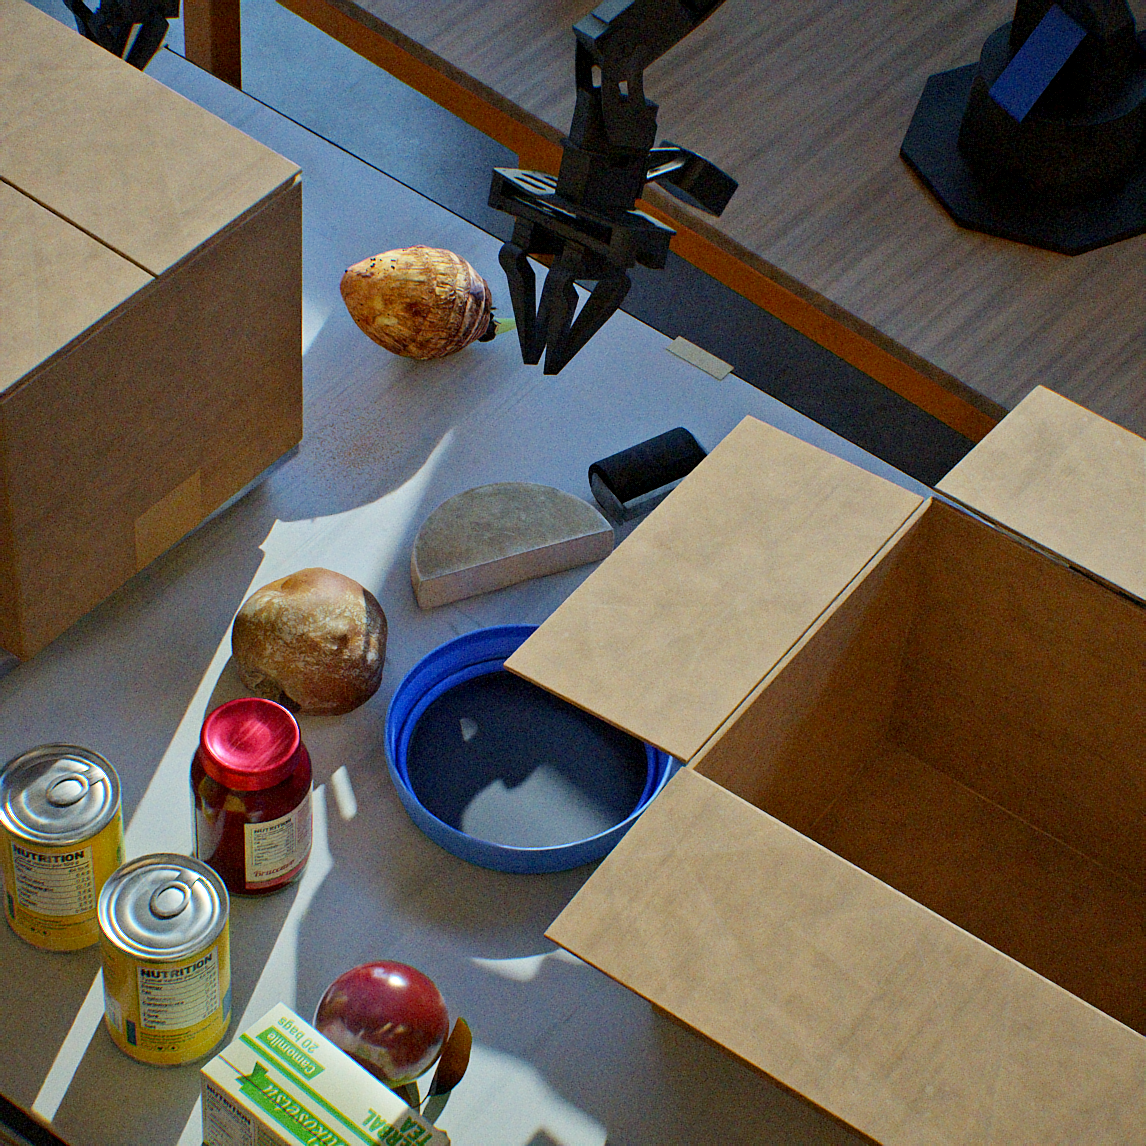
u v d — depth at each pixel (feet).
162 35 7.724
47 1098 6.223
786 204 7.870
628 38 6.766
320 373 7.525
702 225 7.820
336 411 7.449
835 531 6.280
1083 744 6.516
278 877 6.512
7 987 6.381
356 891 6.580
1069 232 7.821
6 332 6.264
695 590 6.174
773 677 6.026
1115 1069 5.500
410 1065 6.134
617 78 6.777
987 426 7.539
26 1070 6.261
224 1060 6.015
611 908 5.687
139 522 6.815
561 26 8.255
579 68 6.925
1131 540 6.302
